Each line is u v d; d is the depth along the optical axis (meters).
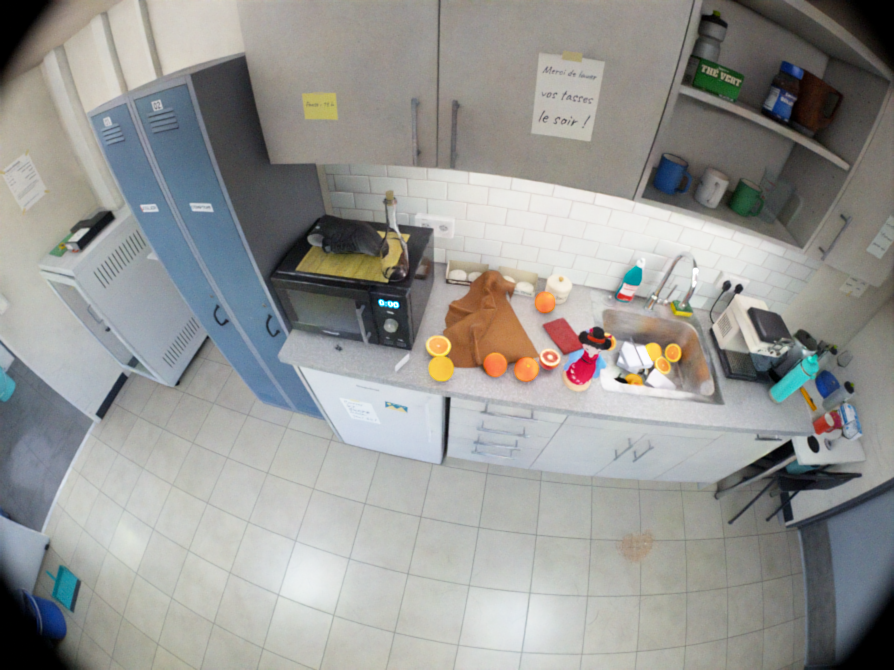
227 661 0.972
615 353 1.390
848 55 0.343
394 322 1.026
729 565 1.308
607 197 1.089
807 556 1.196
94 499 1.340
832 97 0.497
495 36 0.563
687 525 1.500
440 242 1.384
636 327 1.364
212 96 0.614
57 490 1.288
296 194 1.111
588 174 0.761
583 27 0.511
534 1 0.492
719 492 1.564
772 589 1.149
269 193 0.959
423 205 1.264
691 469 1.392
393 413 1.329
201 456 1.672
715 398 1.046
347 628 1.190
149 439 1.684
